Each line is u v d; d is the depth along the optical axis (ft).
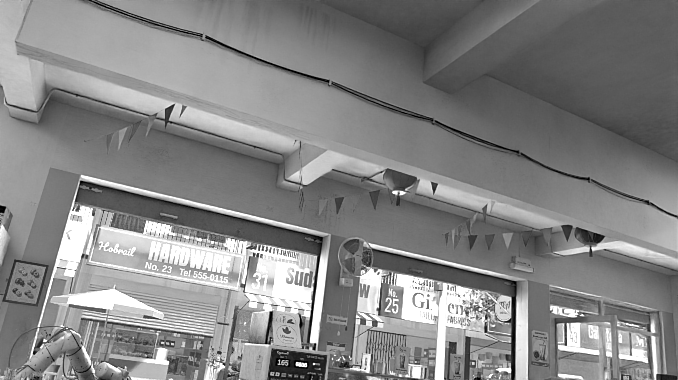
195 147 16.009
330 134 8.626
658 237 12.309
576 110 11.737
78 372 10.044
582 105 11.499
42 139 14.011
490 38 8.375
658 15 8.473
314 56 8.876
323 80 8.784
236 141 15.670
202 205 15.847
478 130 10.287
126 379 10.521
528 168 10.700
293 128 8.335
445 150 9.737
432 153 9.567
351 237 16.879
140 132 15.328
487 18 8.475
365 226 18.162
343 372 8.075
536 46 9.703
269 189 16.816
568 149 11.489
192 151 15.932
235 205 16.143
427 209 19.635
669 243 12.472
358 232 17.968
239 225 16.765
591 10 8.584
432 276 19.819
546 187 10.817
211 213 16.433
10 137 13.645
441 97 10.039
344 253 17.506
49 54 6.927
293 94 8.487
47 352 9.220
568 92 11.068
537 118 11.249
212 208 16.046
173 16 7.838
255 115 8.068
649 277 25.119
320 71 8.855
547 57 9.984
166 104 13.867
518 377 20.299
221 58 8.040
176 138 15.798
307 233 17.730
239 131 15.028
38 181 13.708
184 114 14.342
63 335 9.543
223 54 8.074
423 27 9.579
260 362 6.997
